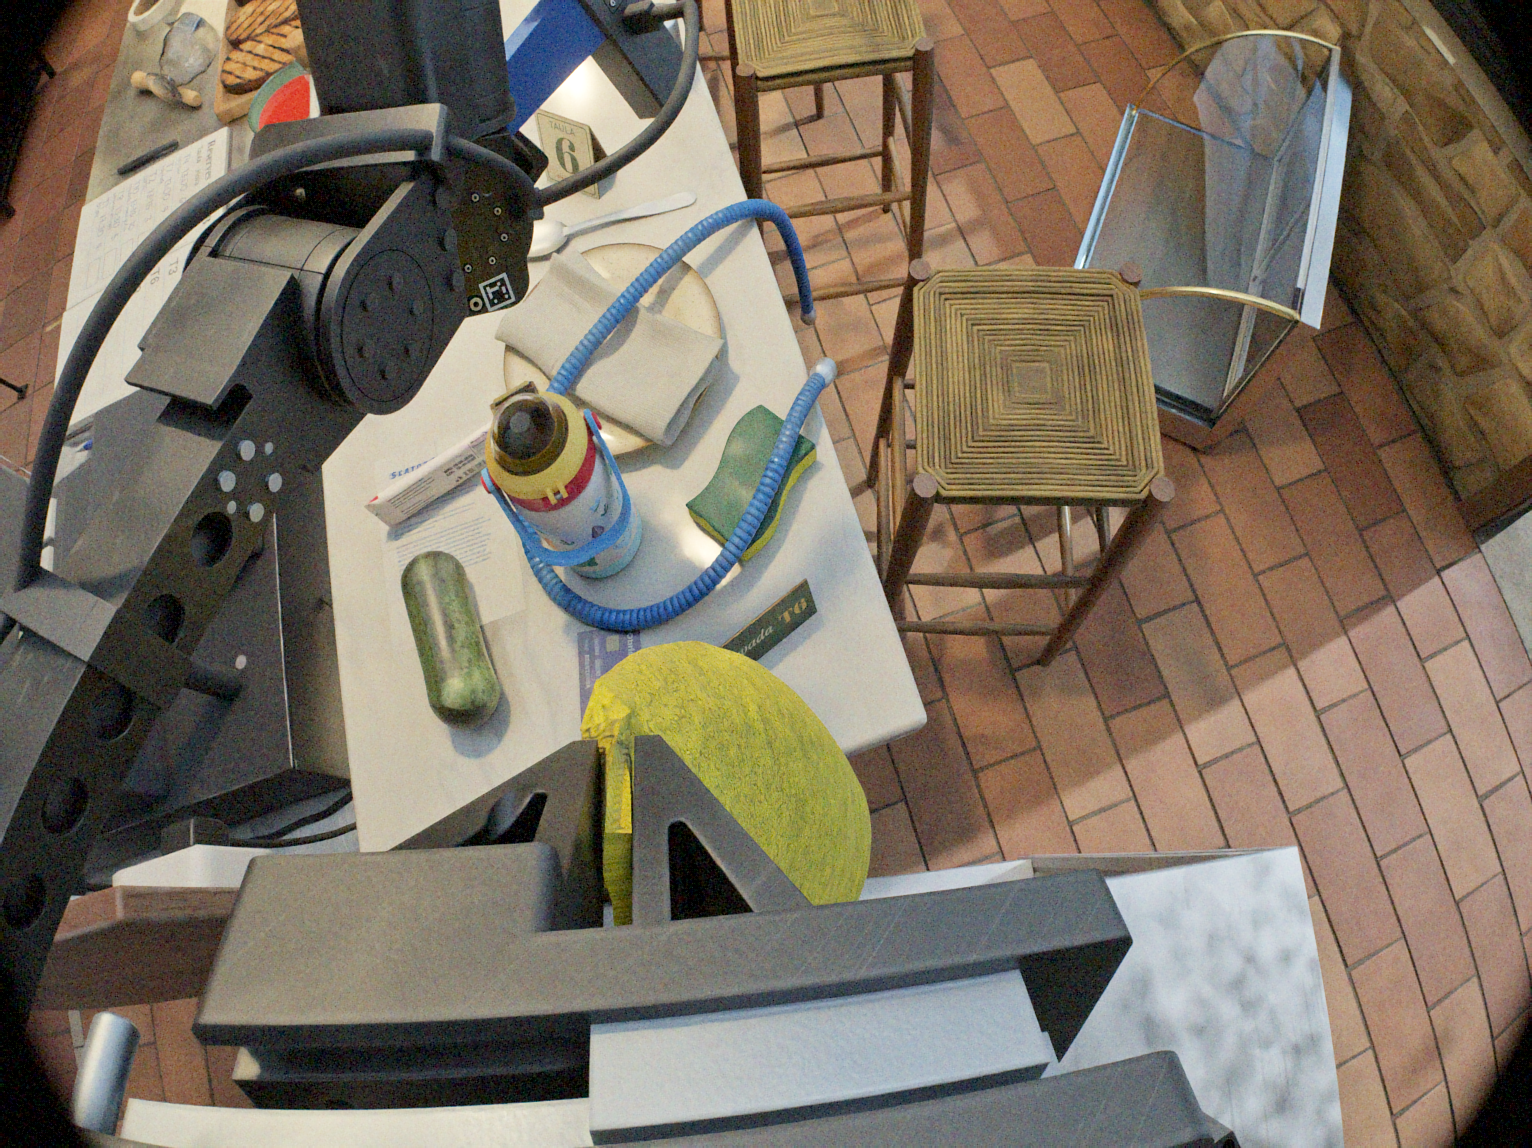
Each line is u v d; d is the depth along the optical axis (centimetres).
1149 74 206.1
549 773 10.7
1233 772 148.3
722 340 66.1
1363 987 133.3
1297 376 173.7
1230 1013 56.7
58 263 225.0
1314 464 166.7
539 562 63.9
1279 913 58.6
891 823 151.4
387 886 6.9
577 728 61.1
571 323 70.5
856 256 193.6
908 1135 5.6
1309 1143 52.8
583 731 12.4
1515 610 151.8
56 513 70.3
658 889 9.9
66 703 17.9
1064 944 6.8
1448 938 133.6
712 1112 5.8
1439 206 143.8
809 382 66.0
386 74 24.6
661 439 64.4
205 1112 5.8
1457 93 128.8
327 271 23.2
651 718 14.1
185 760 65.5
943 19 218.2
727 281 73.1
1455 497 163.0
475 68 27.3
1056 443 96.8
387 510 65.2
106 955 43.0
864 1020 6.5
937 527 169.7
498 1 27.5
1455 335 149.4
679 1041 6.3
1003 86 208.0
